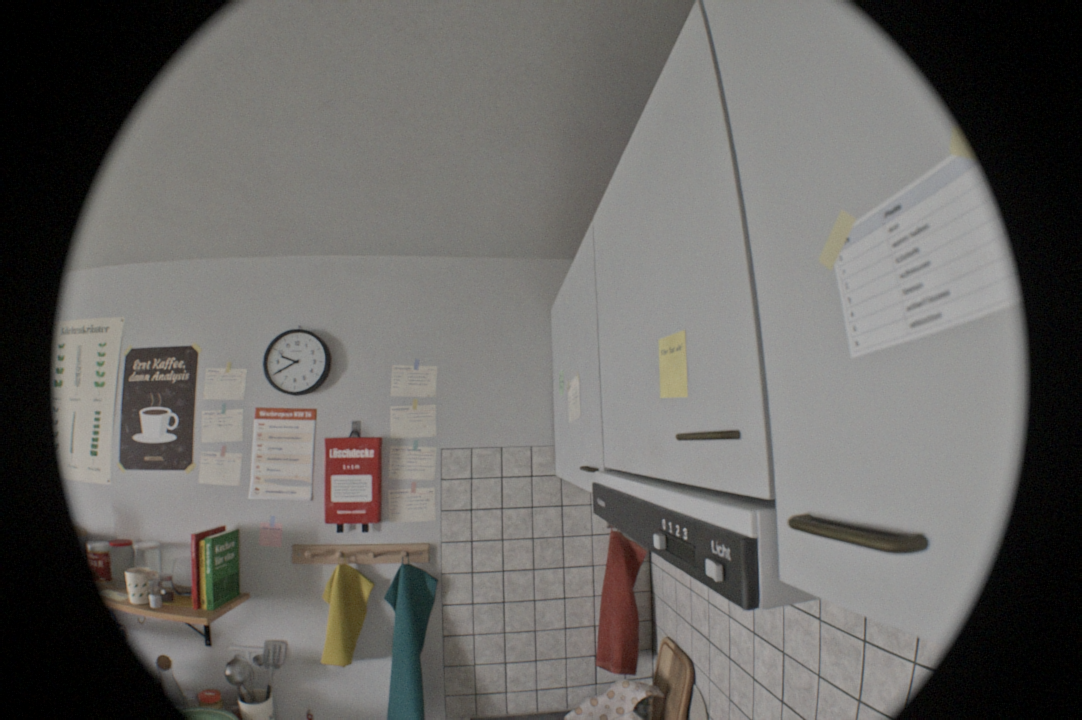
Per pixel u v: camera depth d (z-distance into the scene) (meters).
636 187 0.623
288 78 0.690
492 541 1.367
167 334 1.332
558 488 1.418
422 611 1.304
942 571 0.178
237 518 1.279
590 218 1.257
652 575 1.397
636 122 0.858
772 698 0.744
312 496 1.320
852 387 0.246
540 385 1.462
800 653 0.682
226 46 0.590
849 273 0.245
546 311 1.504
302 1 0.540
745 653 0.850
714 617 0.989
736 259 0.372
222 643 1.210
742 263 0.362
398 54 0.669
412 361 1.422
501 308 1.486
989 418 0.159
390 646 1.279
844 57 0.227
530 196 1.134
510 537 1.376
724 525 0.359
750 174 0.343
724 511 0.360
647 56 0.689
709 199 0.414
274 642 1.227
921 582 0.190
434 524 1.353
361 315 1.424
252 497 1.285
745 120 0.344
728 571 0.336
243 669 1.095
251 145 0.855
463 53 0.677
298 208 1.129
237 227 1.198
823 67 0.247
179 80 0.632
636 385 0.634
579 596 1.373
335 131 0.845
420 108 0.801
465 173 1.024
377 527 1.331
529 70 0.721
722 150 0.385
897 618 0.202
